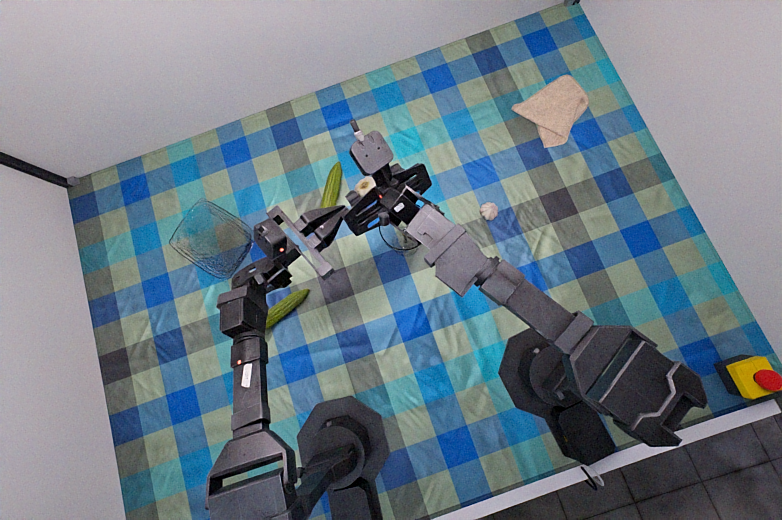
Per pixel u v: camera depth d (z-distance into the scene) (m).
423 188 0.562
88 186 0.970
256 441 0.430
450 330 0.841
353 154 0.462
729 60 0.669
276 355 0.857
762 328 0.793
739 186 0.730
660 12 0.763
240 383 0.484
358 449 0.731
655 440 0.373
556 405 0.721
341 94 0.969
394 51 0.933
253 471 0.814
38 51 0.641
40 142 0.826
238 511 0.395
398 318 0.854
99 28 0.637
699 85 0.736
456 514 0.774
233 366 0.498
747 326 0.800
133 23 0.647
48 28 0.612
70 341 0.831
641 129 0.896
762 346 0.791
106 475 0.804
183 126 0.928
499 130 0.920
